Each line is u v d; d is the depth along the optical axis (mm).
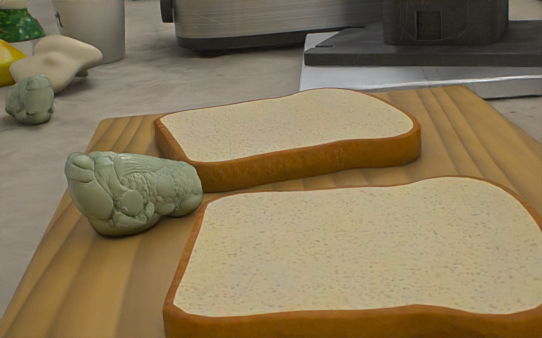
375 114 401
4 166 470
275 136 379
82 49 648
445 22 574
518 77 517
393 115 397
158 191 314
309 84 541
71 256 301
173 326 226
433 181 307
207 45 734
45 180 440
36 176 448
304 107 425
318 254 254
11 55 692
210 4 721
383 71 560
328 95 445
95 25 729
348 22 730
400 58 569
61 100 619
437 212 278
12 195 421
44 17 1099
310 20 727
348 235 266
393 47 589
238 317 221
